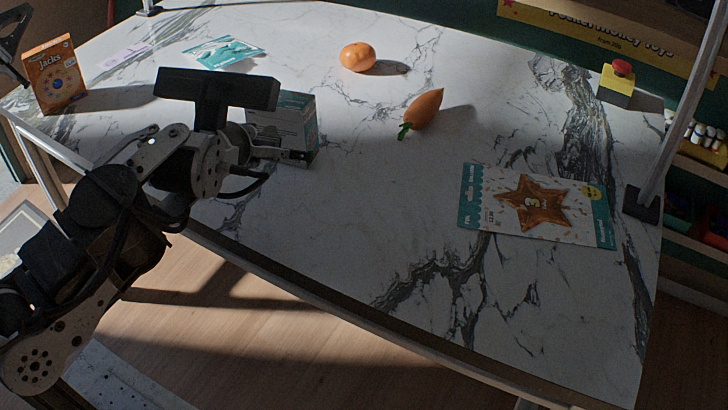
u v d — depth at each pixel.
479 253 0.571
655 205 0.619
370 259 0.563
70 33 1.744
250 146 0.481
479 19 1.169
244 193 0.410
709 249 1.066
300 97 0.629
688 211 1.132
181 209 0.407
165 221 0.354
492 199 0.635
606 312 0.505
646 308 0.507
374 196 0.639
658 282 1.433
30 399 0.433
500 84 0.861
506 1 1.098
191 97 0.416
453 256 0.567
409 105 0.739
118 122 0.766
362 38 0.987
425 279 0.543
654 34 0.829
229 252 0.645
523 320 0.502
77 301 0.275
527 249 0.576
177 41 1.000
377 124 0.756
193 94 0.415
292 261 0.558
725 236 1.057
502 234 0.593
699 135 0.978
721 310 1.346
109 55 0.972
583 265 0.557
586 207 0.626
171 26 1.070
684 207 1.134
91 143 0.723
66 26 1.707
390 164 0.686
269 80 0.408
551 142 0.736
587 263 0.559
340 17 1.073
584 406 0.448
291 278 0.566
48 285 0.277
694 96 0.484
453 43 0.981
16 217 1.633
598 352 0.468
